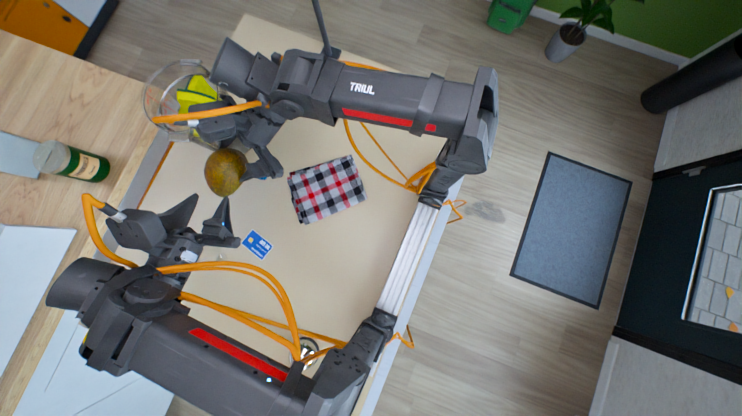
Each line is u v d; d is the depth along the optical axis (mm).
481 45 1786
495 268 1588
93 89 760
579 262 1584
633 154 1679
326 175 757
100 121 747
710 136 1407
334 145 776
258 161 425
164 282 322
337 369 292
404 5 1830
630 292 1521
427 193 592
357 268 728
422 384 1503
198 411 1489
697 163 1418
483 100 326
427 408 1486
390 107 288
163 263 345
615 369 1440
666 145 1633
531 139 1695
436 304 1562
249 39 824
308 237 740
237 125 370
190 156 774
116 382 1016
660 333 1294
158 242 322
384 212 749
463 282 1578
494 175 1664
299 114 339
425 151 772
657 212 1542
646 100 1685
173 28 1815
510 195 1647
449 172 432
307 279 725
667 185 1543
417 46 1787
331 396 242
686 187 1433
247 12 1828
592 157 1677
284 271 728
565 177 1655
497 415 1479
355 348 405
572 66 1762
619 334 1487
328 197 747
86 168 670
